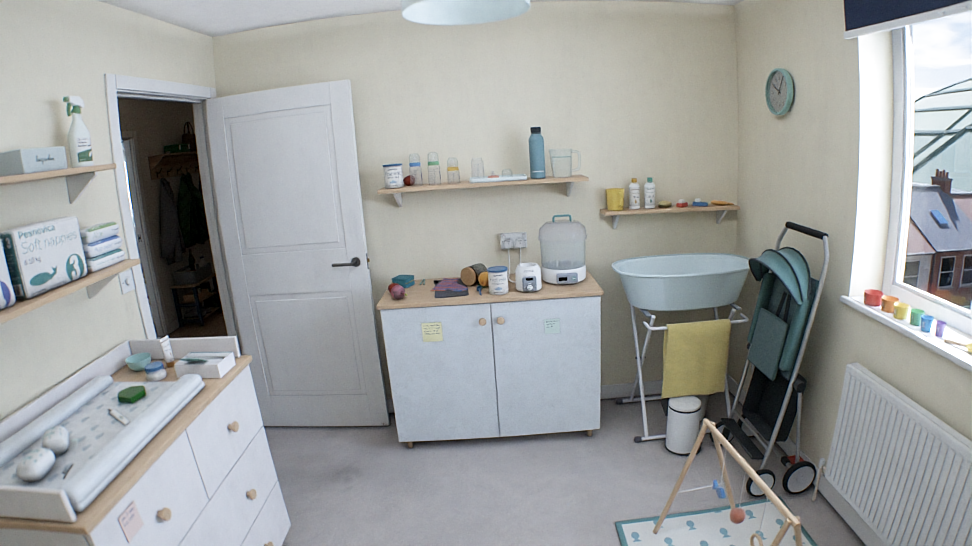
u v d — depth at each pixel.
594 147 2.885
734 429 2.445
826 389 2.149
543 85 2.791
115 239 1.640
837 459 1.916
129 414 1.376
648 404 3.155
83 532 0.912
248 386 1.867
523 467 2.621
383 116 2.803
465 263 3.026
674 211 2.849
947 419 1.390
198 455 1.459
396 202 2.925
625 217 2.990
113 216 1.839
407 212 2.941
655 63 2.775
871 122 1.788
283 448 2.857
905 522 1.459
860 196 1.862
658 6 2.693
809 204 2.228
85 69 1.625
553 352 2.675
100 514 0.968
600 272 3.067
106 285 1.780
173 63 2.259
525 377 2.705
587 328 2.648
